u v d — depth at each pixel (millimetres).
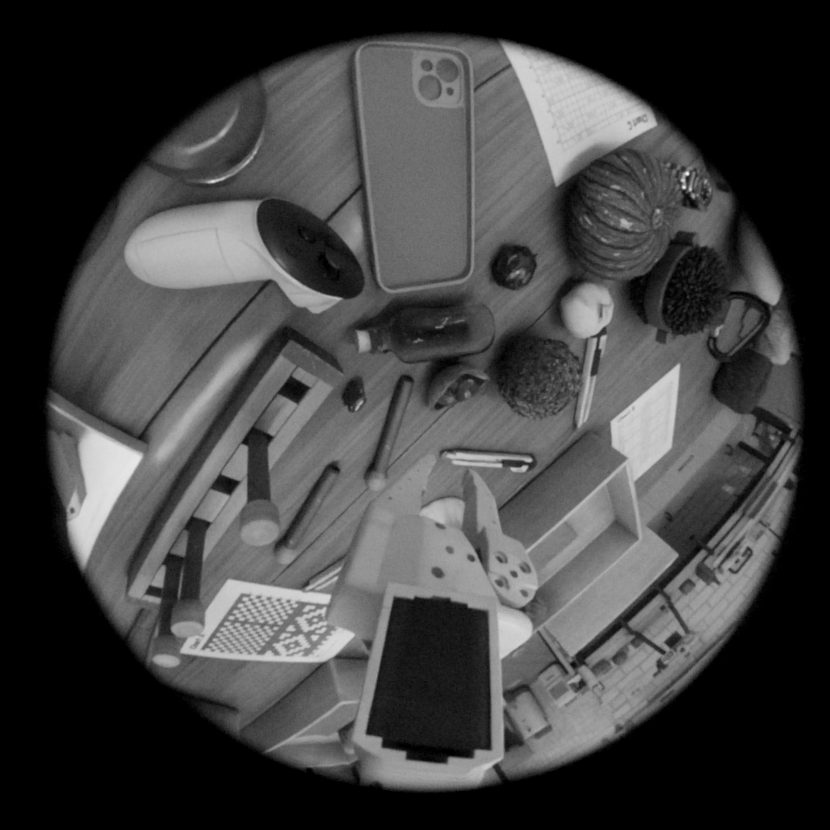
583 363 358
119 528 228
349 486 304
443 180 209
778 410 2806
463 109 190
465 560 109
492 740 55
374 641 72
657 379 443
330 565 346
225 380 216
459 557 109
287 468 268
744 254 348
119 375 185
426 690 63
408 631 75
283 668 412
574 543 572
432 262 234
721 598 1736
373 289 229
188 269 149
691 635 1408
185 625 154
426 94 180
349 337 238
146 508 232
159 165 109
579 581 569
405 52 160
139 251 137
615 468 375
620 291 330
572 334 302
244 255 150
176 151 107
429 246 227
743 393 480
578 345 341
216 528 228
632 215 214
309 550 323
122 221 149
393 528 117
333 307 223
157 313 180
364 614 103
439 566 103
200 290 185
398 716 58
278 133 162
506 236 250
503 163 221
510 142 215
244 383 222
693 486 1946
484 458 356
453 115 190
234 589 306
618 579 785
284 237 153
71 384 172
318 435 266
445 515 358
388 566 103
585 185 224
